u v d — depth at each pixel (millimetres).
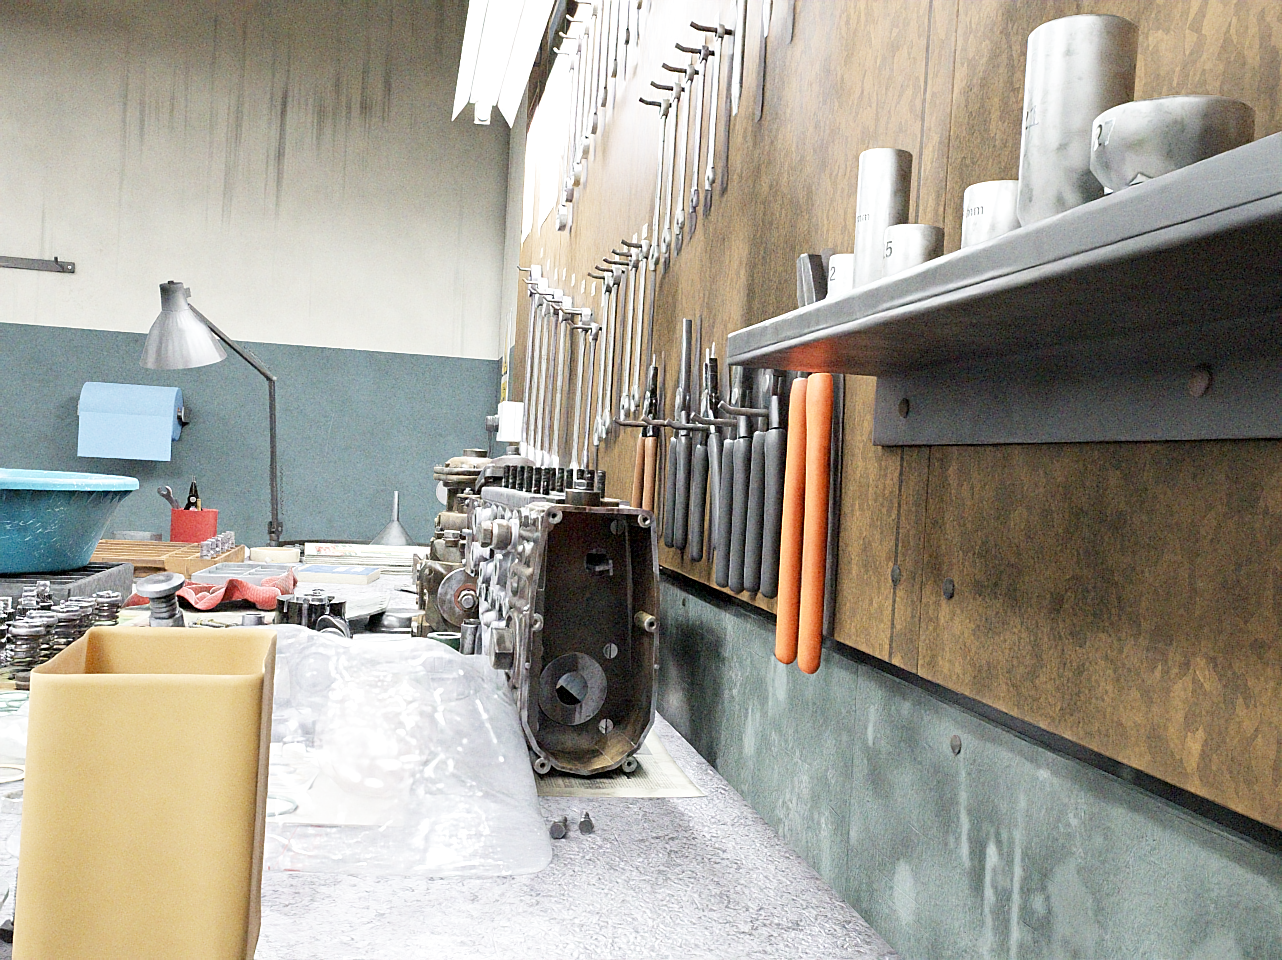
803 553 684
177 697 469
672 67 1069
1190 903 401
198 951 473
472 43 2237
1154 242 266
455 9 3659
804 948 619
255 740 480
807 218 766
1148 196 269
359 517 3634
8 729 980
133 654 583
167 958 471
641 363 1277
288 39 3564
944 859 573
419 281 3654
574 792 880
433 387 3670
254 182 3553
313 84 3580
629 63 1449
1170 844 412
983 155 533
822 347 502
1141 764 400
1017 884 507
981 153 535
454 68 3662
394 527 3202
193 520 2512
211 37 3521
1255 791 348
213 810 472
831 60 738
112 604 1433
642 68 1363
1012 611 486
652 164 1276
